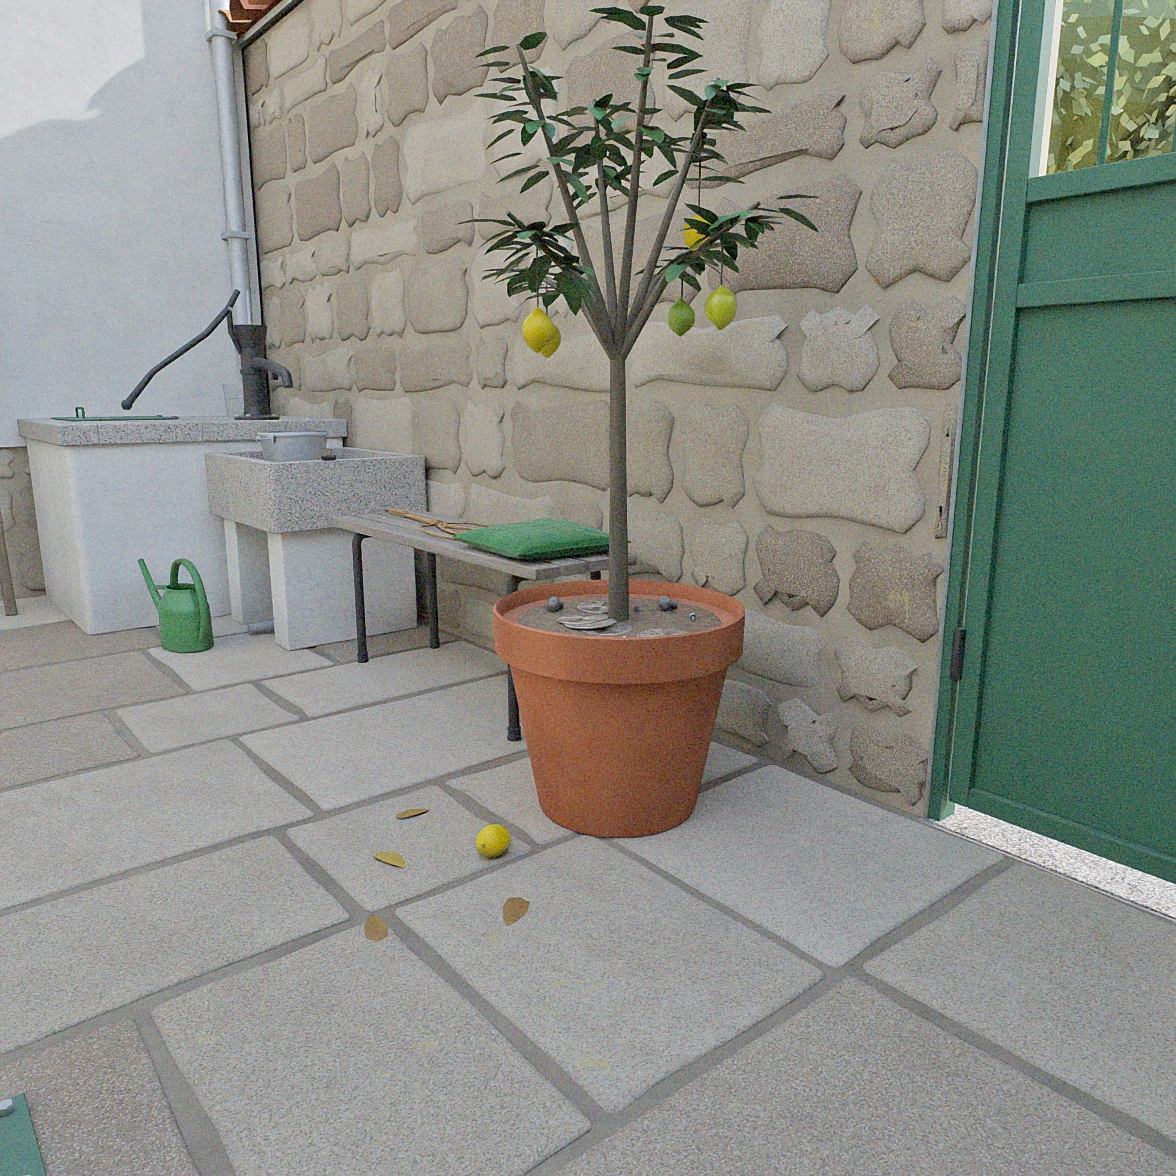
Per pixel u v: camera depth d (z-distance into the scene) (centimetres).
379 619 316.0
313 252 366.3
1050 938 141.3
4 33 340.5
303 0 344.4
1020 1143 102.8
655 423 225.1
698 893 154.7
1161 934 142.5
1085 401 150.6
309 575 297.0
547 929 143.6
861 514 182.6
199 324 400.6
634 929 143.6
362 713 239.9
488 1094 109.9
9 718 236.0
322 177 350.1
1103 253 145.6
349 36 321.1
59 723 232.5
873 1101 108.9
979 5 151.7
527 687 170.0
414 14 284.8
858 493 182.2
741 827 177.4
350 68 322.4
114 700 249.8
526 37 149.6
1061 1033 120.4
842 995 128.0
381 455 329.6
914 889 155.2
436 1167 99.5
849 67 172.8
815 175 181.7
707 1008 125.3
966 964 134.9
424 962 135.4
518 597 191.3
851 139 174.5
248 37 388.2
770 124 186.8
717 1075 113.0
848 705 192.7
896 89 164.7
